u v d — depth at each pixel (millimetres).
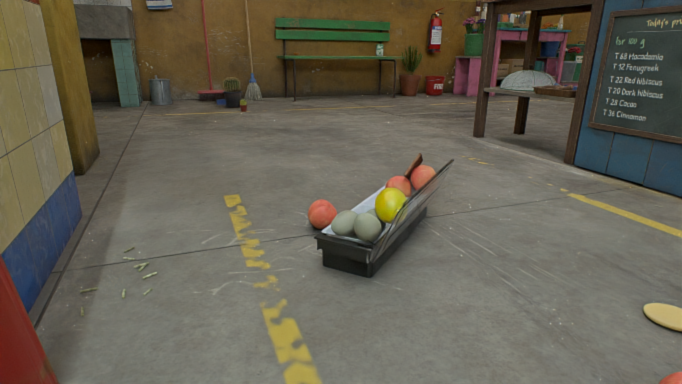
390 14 4846
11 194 789
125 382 643
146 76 4137
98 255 1040
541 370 677
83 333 753
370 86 5026
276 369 673
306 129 2757
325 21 4555
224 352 710
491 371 674
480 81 2461
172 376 656
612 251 1090
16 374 70
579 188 1600
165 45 4116
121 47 3581
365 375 662
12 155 814
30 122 930
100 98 4052
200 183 1612
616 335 763
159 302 849
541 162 1979
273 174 1740
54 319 792
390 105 4059
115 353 705
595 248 1106
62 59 1559
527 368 681
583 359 702
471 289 907
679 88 1461
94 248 1076
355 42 4797
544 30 4969
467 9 5183
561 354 713
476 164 1931
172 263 1004
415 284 924
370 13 4758
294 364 683
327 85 4830
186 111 3514
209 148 2191
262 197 1465
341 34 4661
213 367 676
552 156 2098
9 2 885
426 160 1993
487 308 840
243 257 1037
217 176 1704
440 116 3386
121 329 765
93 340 736
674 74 1471
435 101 4435
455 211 1354
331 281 933
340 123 3003
